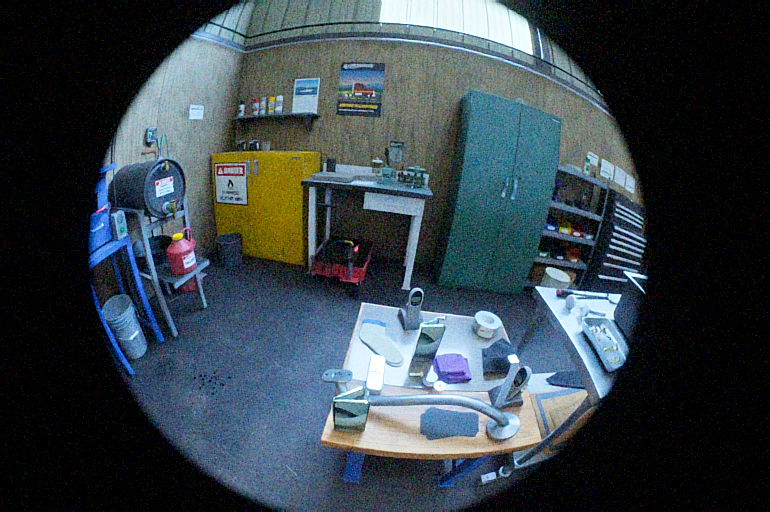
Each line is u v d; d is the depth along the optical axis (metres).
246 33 2.096
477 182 1.931
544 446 0.489
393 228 2.702
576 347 0.530
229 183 2.255
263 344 1.476
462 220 2.077
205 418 0.878
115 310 1.021
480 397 0.598
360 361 0.719
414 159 2.385
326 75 2.146
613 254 1.883
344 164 2.505
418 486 0.720
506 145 1.764
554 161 1.719
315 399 1.162
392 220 2.668
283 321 1.715
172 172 1.154
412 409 0.569
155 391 0.880
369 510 0.594
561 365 1.363
